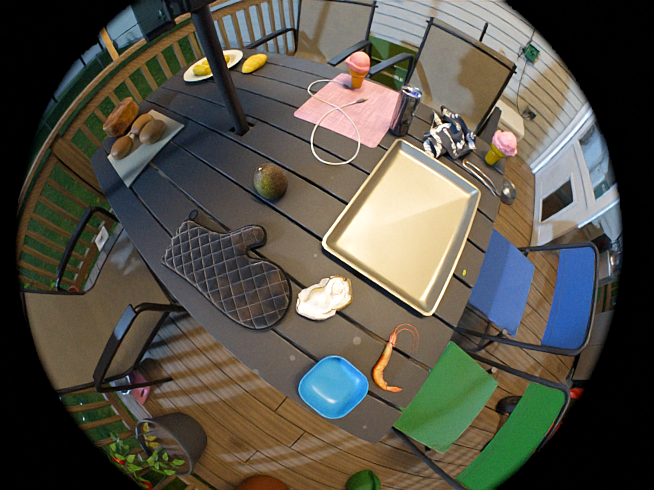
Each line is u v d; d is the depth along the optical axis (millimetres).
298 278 406
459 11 719
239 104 455
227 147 512
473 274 399
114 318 671
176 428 665
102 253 1184
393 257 414
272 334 374
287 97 572
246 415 891
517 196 1278
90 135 674
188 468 541
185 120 564
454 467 687
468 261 408
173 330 1032
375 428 310
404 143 481
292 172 491
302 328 377
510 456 215
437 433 487
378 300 390
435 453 761
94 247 1054
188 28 744
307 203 454
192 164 500
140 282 701
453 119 485
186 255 394
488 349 958
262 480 685
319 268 411
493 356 940
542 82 696
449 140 473
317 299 372
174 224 447
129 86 725
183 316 1059
